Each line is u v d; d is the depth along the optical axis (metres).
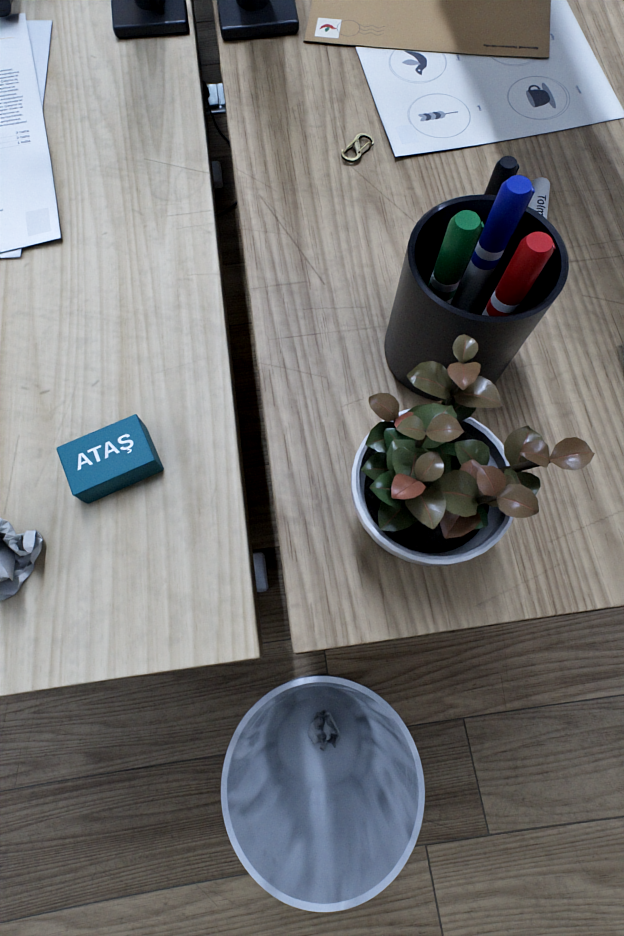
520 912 0.874
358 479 0.273
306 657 1.004
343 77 0.472
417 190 0.428
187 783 0.936
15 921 0.878
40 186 0.455
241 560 0.350
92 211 0.450
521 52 0.475
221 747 0.954
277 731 0.952
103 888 0.889
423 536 0.281
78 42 0.518
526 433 0.242
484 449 0.256
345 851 0.736
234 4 0.486
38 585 0.345
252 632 0.334
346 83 0.470
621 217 0.417
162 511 0.361
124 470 0.346
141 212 0.449
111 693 0.986
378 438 0.256
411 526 0.282
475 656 1.002
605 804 0.922
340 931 0.867
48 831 0.916
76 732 0.965
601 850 0.900
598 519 0.336
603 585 0.323
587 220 0.416
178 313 0.414
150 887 0.888
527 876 0.889
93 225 0.445
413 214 0.420
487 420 0.360
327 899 0.639
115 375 0.397
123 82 0.501
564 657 1.000
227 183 1.399
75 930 0.872
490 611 0.318
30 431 0.382
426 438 0.234
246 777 0.766
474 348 0.248
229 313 1.263
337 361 0.376
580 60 0.473
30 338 0.408
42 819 0.922
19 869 0.900
